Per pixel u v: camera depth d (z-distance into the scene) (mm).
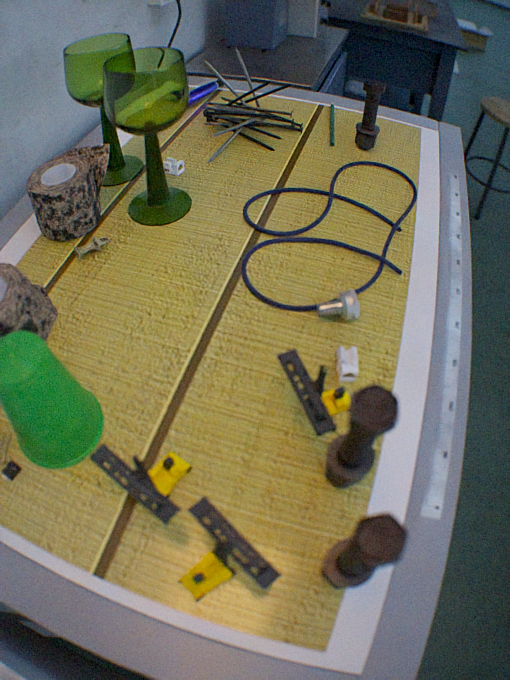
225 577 307
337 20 1218
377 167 634
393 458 376
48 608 290
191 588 300
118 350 437
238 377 421
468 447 1243
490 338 1484
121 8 671
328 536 335
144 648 278
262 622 293
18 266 506
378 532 230
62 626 282
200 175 609
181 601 302
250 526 340
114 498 350
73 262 508
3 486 348
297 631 288
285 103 755
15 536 324
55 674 286
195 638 286
